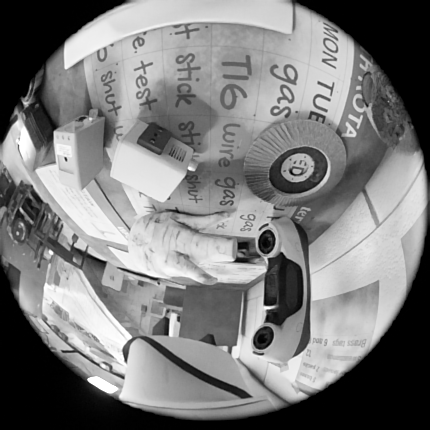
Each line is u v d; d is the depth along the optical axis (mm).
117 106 117
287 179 166
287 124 113
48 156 164
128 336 2983
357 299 126
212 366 52
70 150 96
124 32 50
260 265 391
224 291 759
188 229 205
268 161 142
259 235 208
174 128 137
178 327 4224
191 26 60
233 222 248
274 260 186
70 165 107
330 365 87
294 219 226
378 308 75
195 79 99
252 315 605
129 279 4133
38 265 977
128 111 122
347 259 185
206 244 188
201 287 768
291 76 84
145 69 90
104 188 219
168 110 123
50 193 254
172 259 179
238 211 225
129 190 215
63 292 3991
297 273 171
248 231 265
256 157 143
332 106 92
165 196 152
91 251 4200
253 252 336
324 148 117
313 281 270
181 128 137
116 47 66
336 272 205
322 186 152
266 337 130
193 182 191
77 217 323
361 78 54
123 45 67
